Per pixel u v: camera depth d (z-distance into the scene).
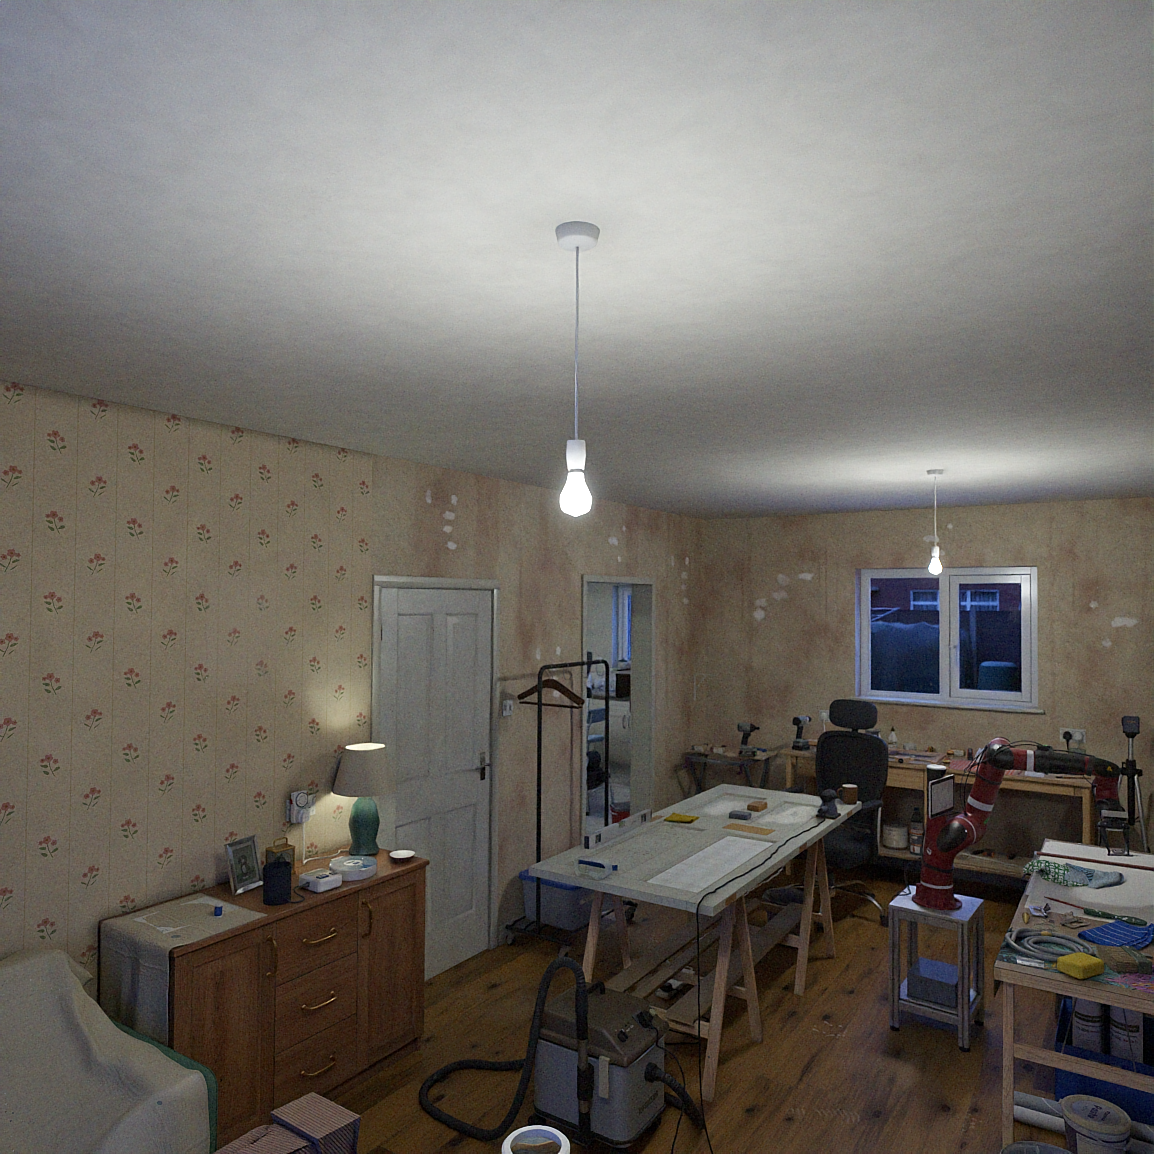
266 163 1.335
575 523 5.370
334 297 1.922
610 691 9.391
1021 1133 3.045
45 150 1.300
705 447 3.740
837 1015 3.910
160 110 1.192
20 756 2.697
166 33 1.030
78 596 2.848
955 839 3.715
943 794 3.820
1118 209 1.472
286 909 3.007
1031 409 2.976
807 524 6.531
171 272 1.781
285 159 1.322
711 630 6.949
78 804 2.843
